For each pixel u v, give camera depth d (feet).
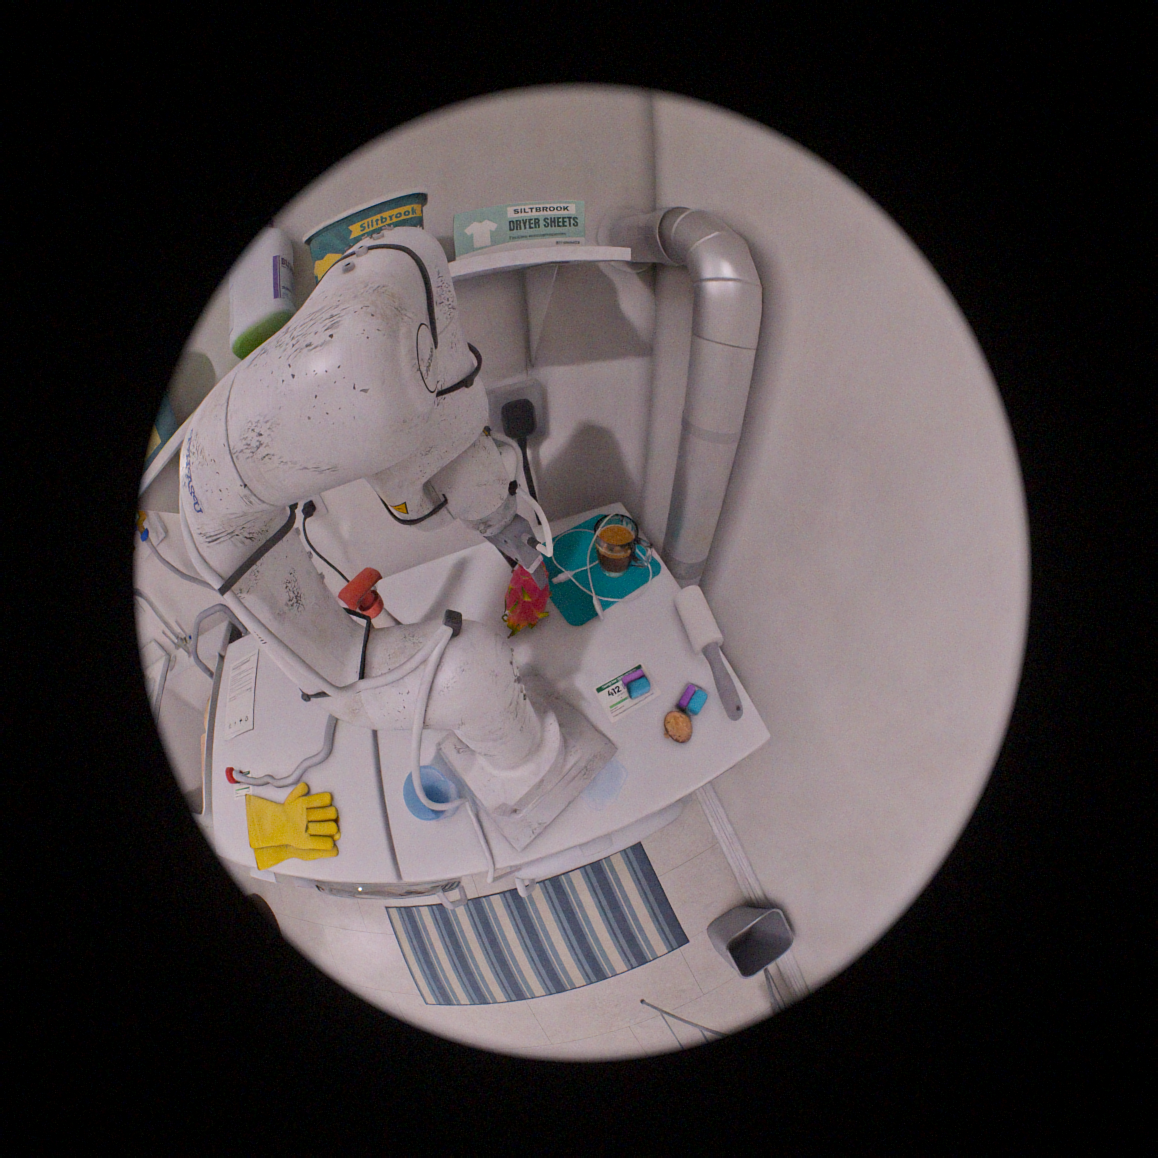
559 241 0.982
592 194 1.197
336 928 1.760
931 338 0.416
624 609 1.907
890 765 0.938
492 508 1.165
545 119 0.676
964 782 0.430
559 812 1.204
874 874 0.836
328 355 0.223
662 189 1.174
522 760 1.065
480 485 1.068
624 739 1.438
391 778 1.277
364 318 0.231
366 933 1.894
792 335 1.053
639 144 0.911
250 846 0.706
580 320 1.843
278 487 0.294
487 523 1.214
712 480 1.663
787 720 1.802
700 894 2.587
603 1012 1.518
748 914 1.954
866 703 1.140
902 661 0.913
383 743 1.391
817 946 1.112
